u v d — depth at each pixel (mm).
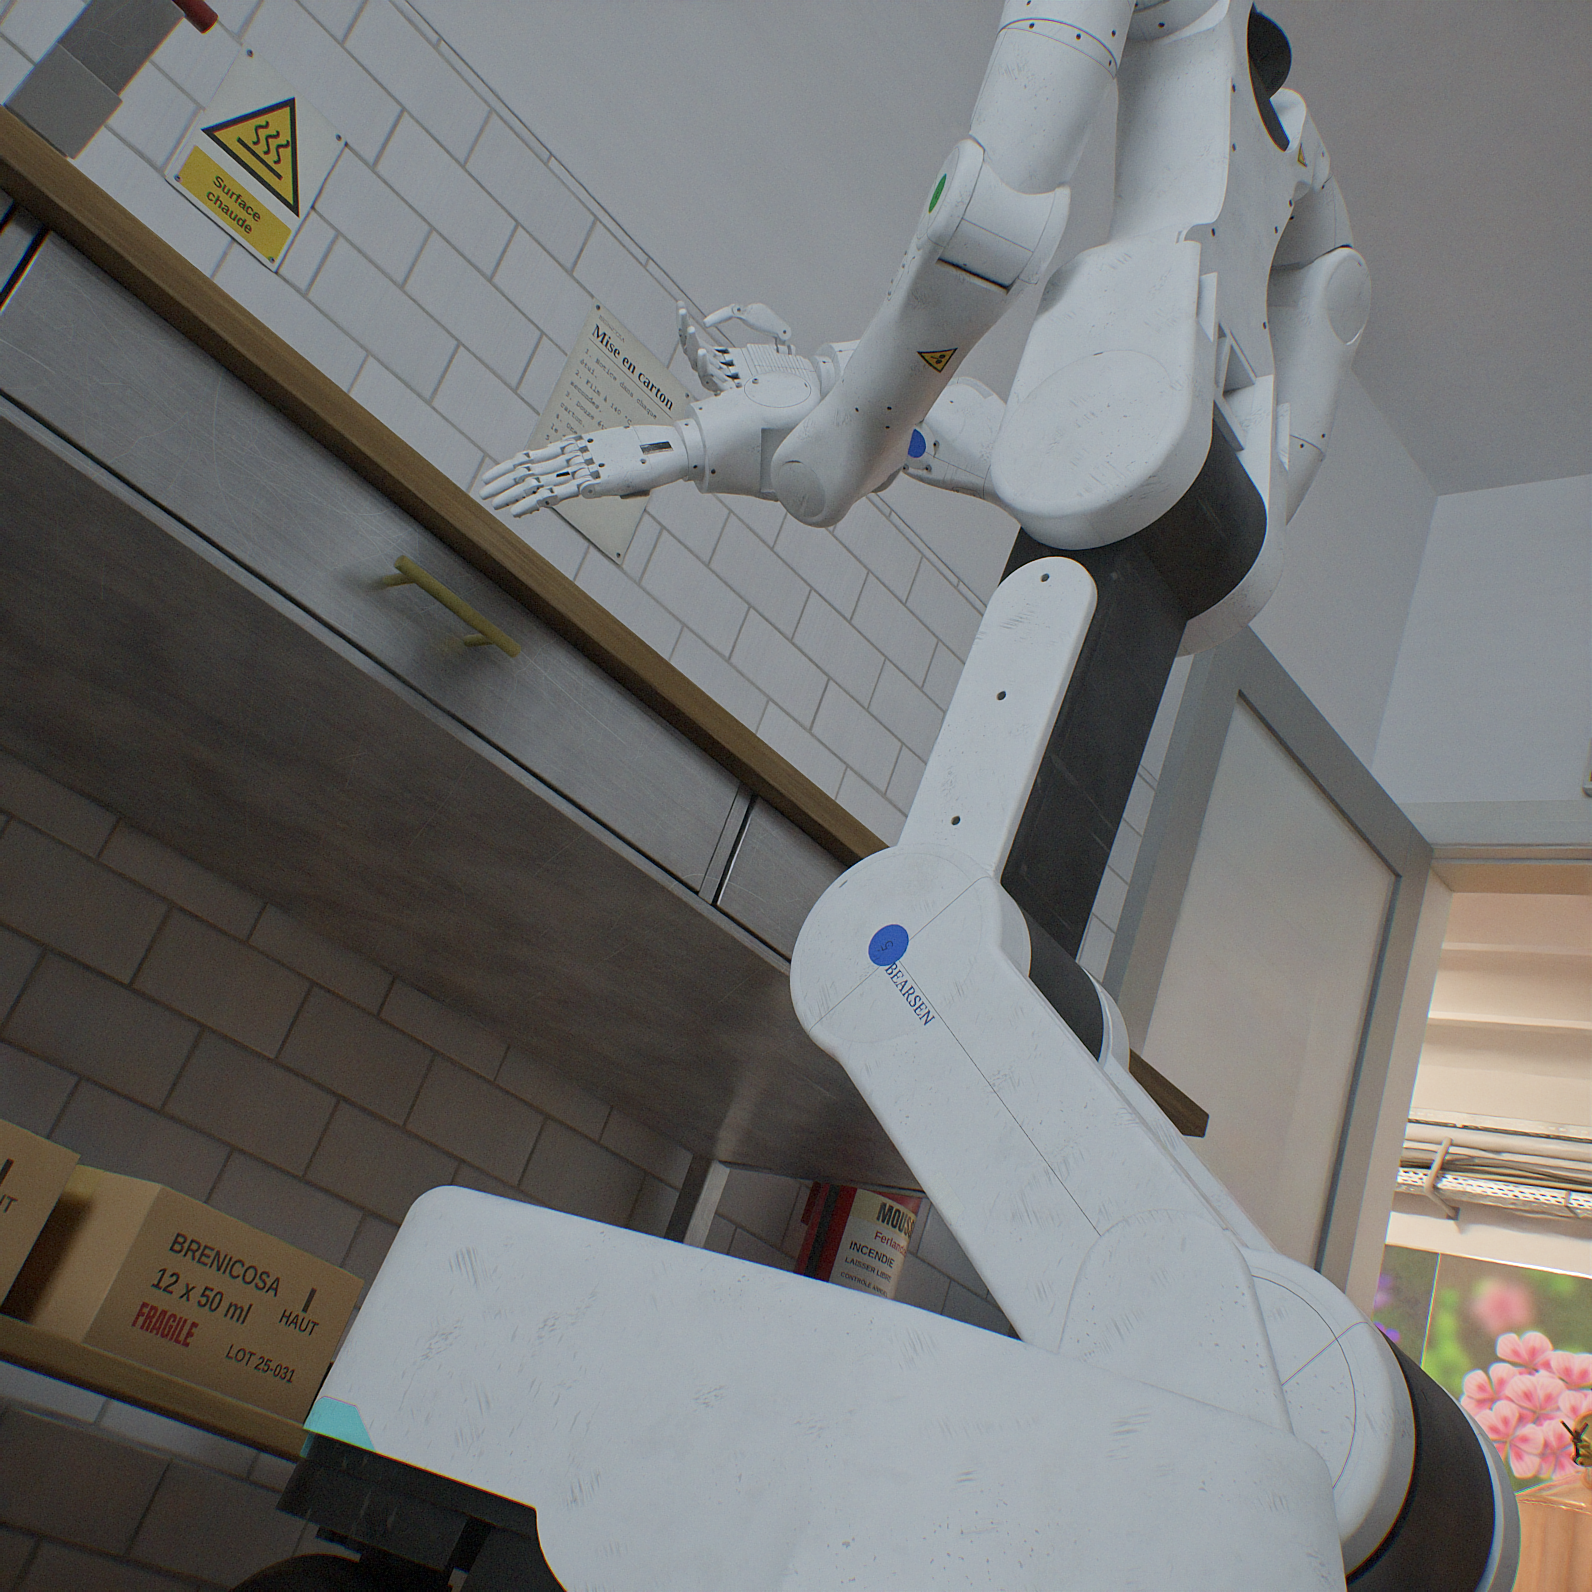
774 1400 932
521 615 1567
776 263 2902
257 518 1395
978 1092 1132
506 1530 952
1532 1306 9675
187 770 1824
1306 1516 871
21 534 1439
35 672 1710
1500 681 4159
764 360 1877
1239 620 1453
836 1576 869
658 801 1669
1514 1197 9688
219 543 1373
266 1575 1033
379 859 1881
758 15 2899
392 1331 1042
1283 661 3981
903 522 3099
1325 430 1756
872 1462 898
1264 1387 928
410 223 2413
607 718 1630
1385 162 3720
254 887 2126
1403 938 3912
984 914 1199
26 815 2023
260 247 2252
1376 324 4102
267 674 1531
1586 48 3382
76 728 1817
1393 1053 3926
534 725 1571
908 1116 1150
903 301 1501
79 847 2062
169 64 2190
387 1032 2328
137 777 1896
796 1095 2162
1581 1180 9551
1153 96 1582
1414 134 3643
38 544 1445
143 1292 1551
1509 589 4273
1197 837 3342
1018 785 1286
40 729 1856
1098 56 1426
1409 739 4218
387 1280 1064
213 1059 2163
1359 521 4249
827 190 2996
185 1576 2125
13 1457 1995
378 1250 2308
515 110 2546
